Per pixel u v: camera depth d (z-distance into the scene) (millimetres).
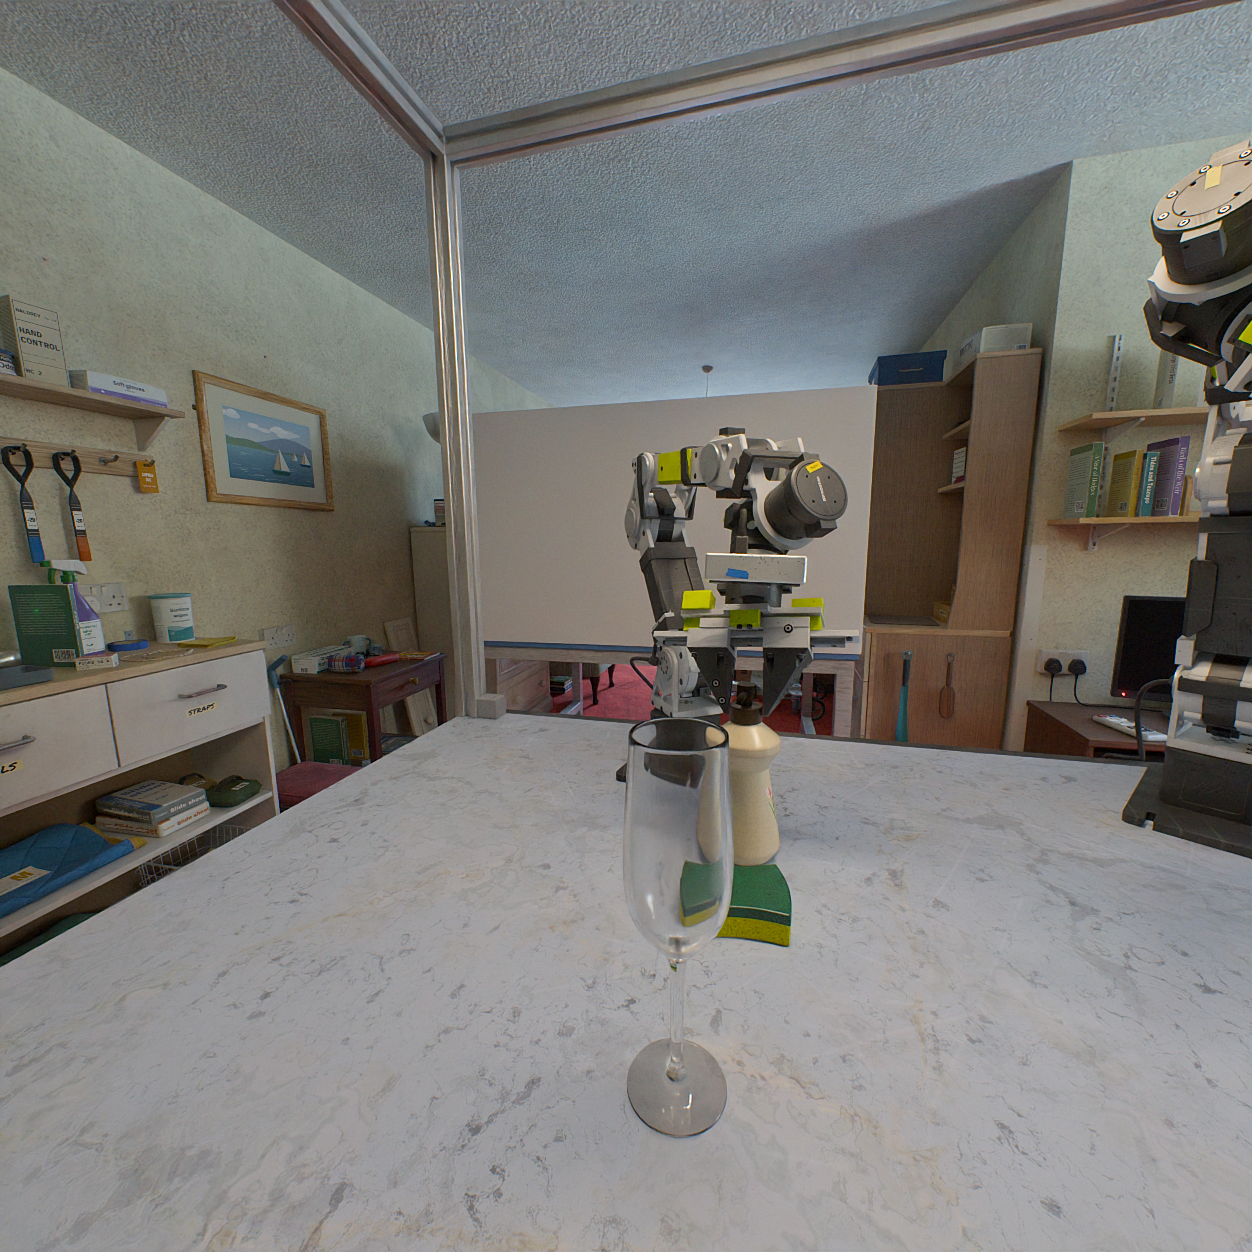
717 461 585
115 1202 267
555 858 552
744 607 539
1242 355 393
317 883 515
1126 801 658
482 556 1881
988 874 519
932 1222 256
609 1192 269
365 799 682
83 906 1603
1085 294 1836
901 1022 362
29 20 1278
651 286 2657
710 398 1624
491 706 980
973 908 472
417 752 832
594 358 3706
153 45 1345
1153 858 542
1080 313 1848
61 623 1382
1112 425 1819
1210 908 469
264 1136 296
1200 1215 258
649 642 1788
